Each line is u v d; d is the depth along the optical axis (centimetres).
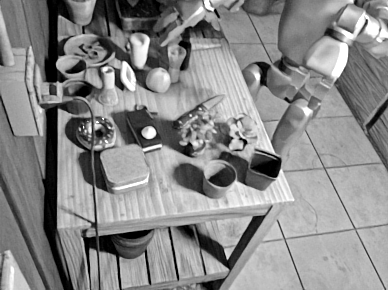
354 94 245.1
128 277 126.9
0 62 52.1
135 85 112.9
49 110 110.6
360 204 199.9
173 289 156.2
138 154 91.0
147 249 134.0
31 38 86.3
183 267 132.1
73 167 91.6
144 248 125.9
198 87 117.1
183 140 92.3
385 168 219.3
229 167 91.7
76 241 89.7
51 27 136.6
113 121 102.7
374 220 195.1
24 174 66.5
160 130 103.6
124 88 110.2
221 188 87.0
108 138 94.3
